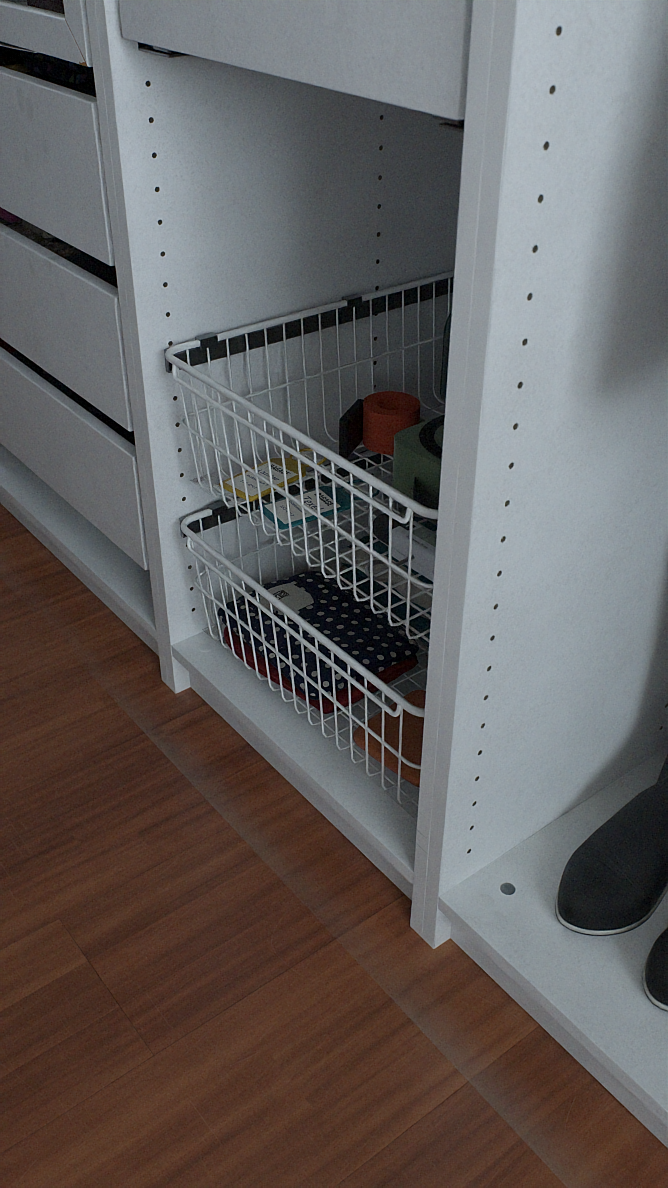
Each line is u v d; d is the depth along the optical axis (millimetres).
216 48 862
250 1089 966
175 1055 993
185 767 1302
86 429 1349
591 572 942
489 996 1044
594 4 645
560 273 737
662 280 812
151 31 928
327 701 1216
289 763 1209
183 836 1212
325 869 1173
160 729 1357
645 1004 946
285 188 1164
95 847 1198
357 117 1179
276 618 1132
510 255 699
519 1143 926
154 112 1034
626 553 964
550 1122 942
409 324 1369
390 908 1130
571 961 983
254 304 1208
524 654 936
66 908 1130
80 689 1421
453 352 754
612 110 696
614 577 971
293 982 1057
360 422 1280
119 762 1309
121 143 1028
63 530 1595
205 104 1063
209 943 1094
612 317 795
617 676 1063
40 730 1356
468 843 1031
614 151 714
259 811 1243
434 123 1247
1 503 1813
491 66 640
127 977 1061
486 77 645
